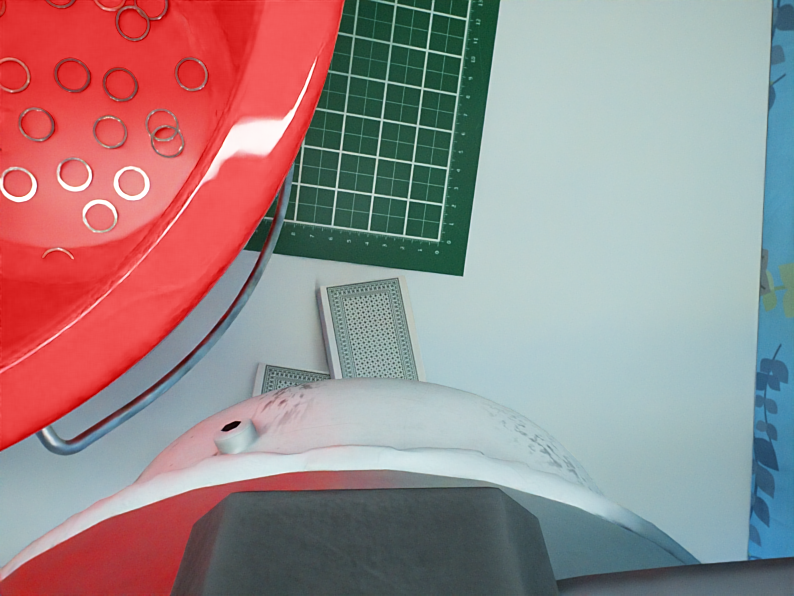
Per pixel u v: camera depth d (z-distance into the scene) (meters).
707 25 0.457
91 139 0.380
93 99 0.378
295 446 0.070
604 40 0.443
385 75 0.414
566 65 0.440
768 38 0.468
